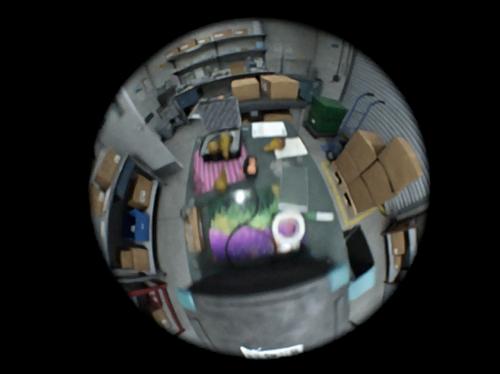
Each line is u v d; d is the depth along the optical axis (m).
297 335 0.074
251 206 0.435
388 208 0.979
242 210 0.429
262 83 0.662
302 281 0.153
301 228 0.342
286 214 0.366
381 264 0.681
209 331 0.081
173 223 1.188
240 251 0.362
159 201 1.340
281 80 0.519
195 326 0.081
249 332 0.089
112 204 0.597
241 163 0.529
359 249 0.571
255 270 0.293
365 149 0.722
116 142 0.530
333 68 1.087
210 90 2.017
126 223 0.771
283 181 0.473
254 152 0.556
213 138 0.540
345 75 0.960
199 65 1.258
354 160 0.919
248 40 0.918
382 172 0.568
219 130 0.550
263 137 0.604
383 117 0.713
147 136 0.799
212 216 0.423
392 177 0.457
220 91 2.133
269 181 0.481
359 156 0.830
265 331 0.091
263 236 0.383
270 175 0.493
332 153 1.336
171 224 1.181
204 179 0.504
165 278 0.824
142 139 0.787
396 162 0.391
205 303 0.122
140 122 0.599
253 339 0.076
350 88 1.040
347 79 0.952
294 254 0.349
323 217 0.384
